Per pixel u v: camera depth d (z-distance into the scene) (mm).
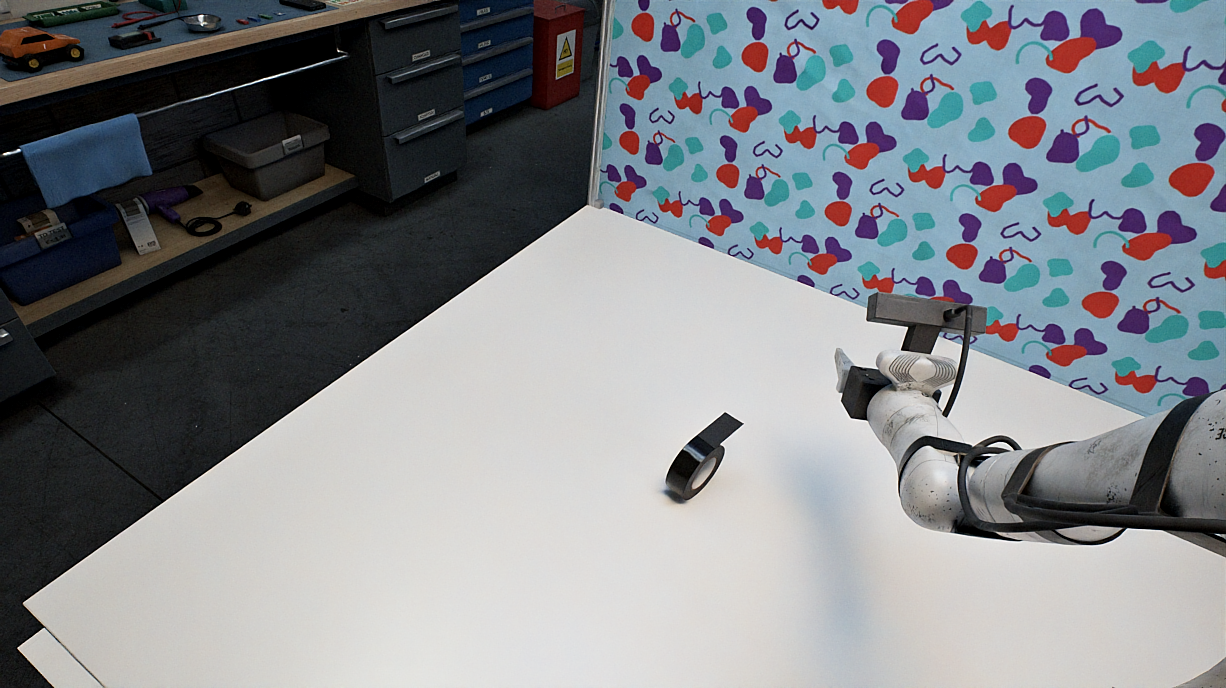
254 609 779
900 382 706
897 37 1096
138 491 1710
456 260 2673
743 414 1117
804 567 900
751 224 1435
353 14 2192
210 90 2602
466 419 1045
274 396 2013
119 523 1634
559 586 843
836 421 1126
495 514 916
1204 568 962
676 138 1416
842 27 1131
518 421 1053
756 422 1105
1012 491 444
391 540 868
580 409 1087
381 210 2865
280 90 2758
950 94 1101
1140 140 998
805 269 1427
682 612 832
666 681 765
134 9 1962
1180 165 989
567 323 1257
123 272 2150
